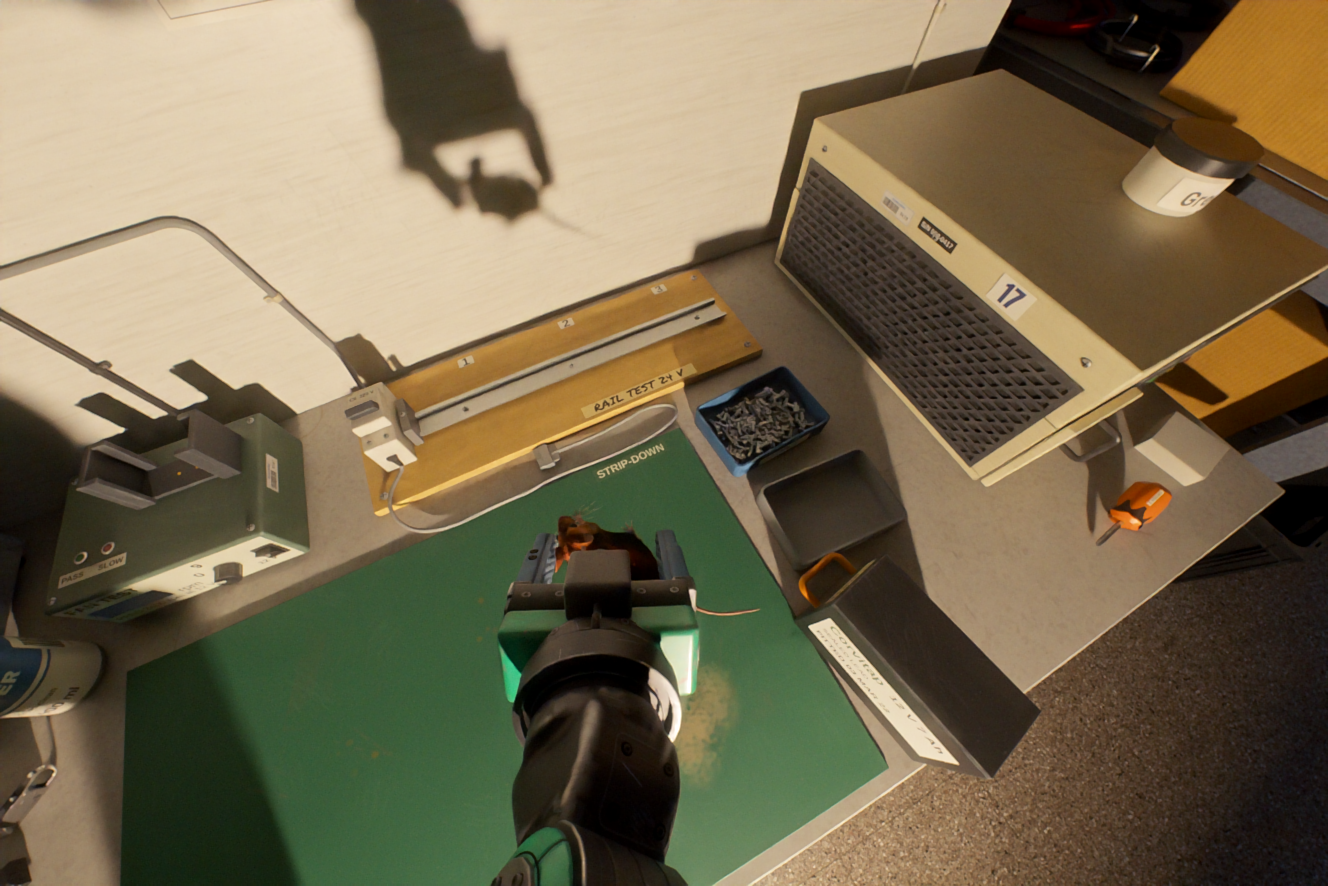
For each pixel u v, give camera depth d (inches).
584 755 4.28
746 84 18.09
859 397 21.20
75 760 14.67
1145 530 17.83
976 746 11.30
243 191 13.51
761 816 13.71
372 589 17.28
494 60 13.76
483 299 21.14
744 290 24.63
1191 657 44.71
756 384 20.81
